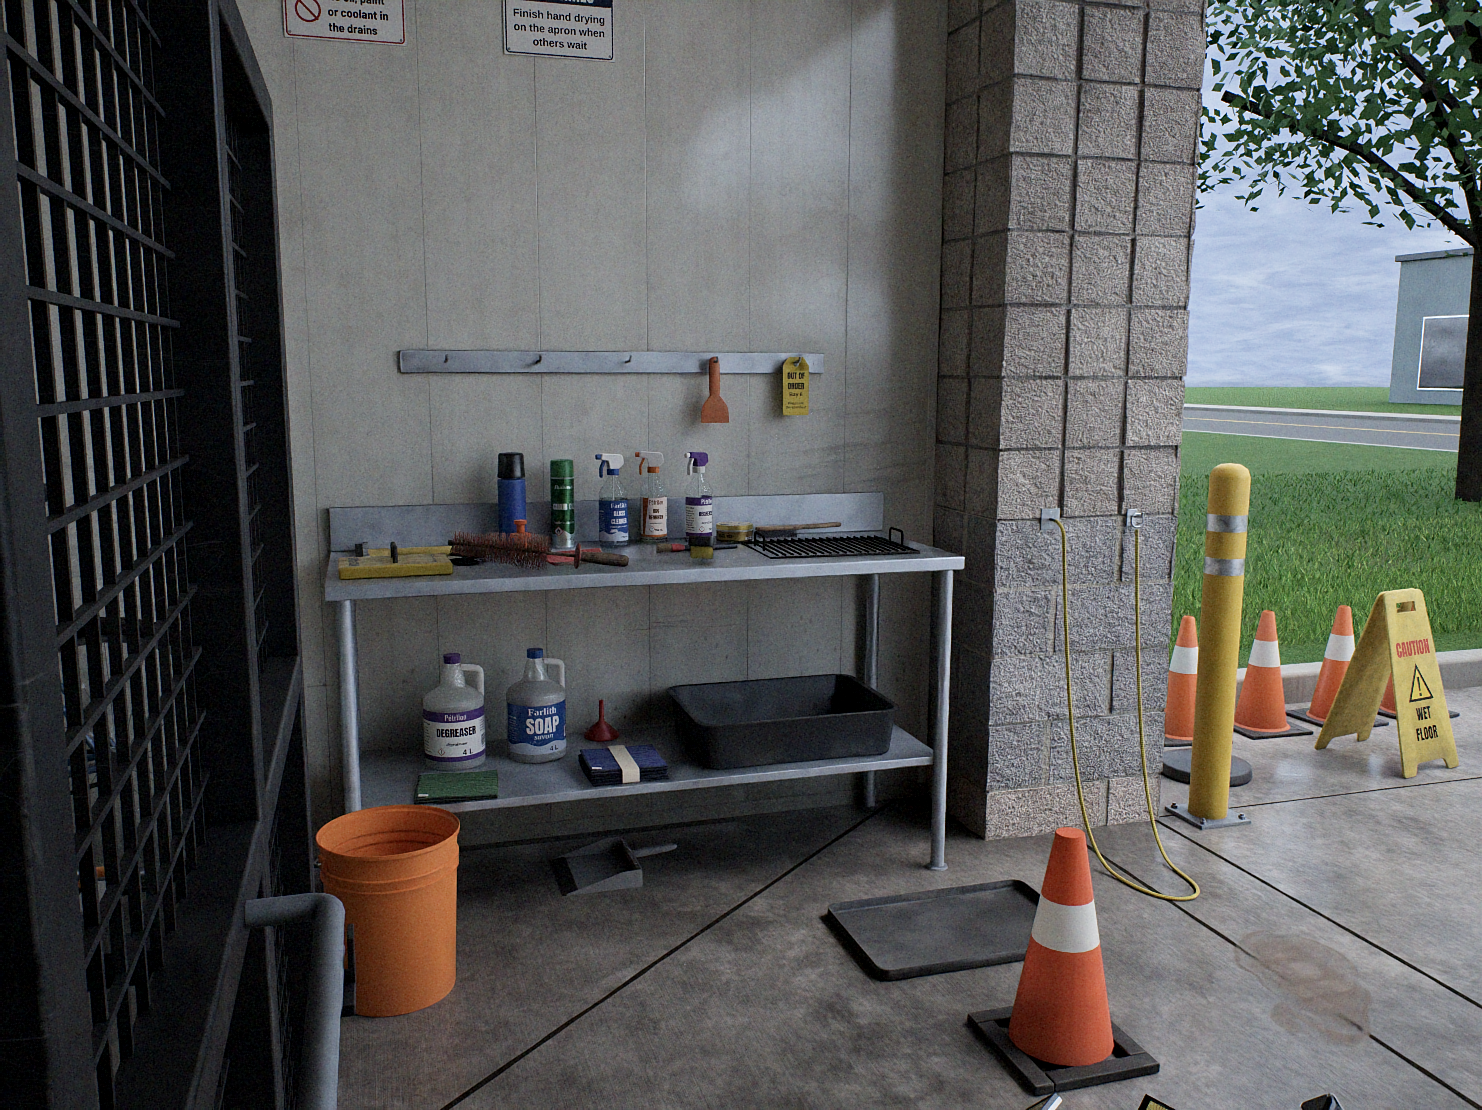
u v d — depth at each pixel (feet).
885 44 11.506
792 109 11.337
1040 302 10.923
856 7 11.373
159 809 1.943
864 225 11.716
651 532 11.142
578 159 10.838
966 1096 7.543
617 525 10.869
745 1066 7.856
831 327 11.775
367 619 10.902
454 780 10.101
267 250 3.807
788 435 11.811
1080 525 11.415
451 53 10.395
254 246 3.794
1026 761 11.629
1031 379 11.056
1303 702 16.488
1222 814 12.100
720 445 11.623
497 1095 7.535
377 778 10.226
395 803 9.642
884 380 12.017
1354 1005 8.631
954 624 12.019
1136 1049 7.938
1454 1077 7.761
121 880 1.655
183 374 2.390
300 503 10.587
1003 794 11.613
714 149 11.179
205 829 2.510
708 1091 7.584
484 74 10.499
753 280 11.480
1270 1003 8.659
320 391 10.496
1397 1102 7.497
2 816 0.910
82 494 1.561
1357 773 13.599
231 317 2.409
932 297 12.020
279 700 3.474
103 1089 1.553
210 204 2.359
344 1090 7.581
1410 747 13.504
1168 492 11.648
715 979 8.972
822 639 12.242
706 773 10.379
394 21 10.215
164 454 2.181
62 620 1.457
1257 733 14.928
